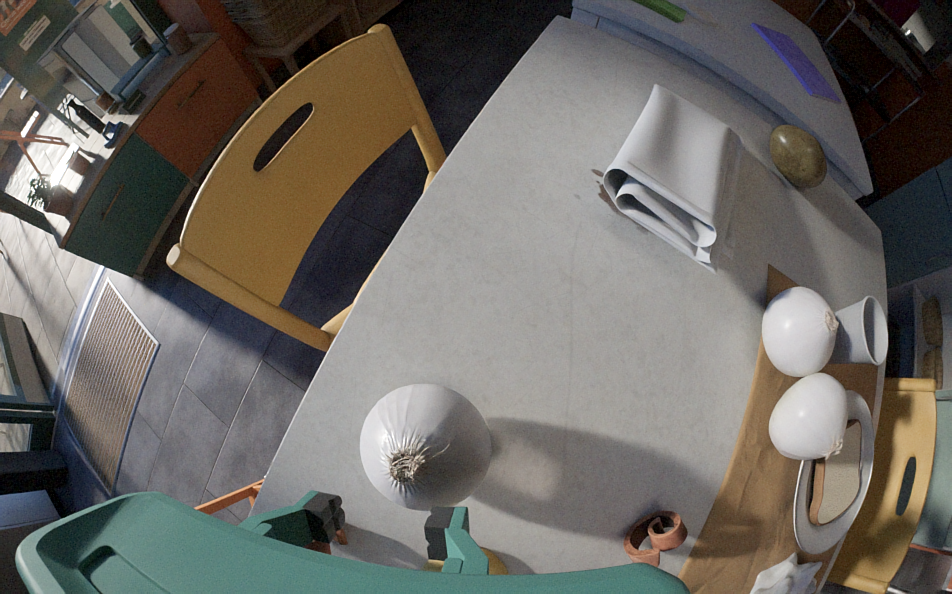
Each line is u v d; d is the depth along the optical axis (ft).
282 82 4.438
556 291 0.867
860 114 3.616
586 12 1.366
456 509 0.370
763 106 1.213
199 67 2.872
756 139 1.022
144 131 2.640
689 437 0.749
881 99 2.629
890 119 2.439
